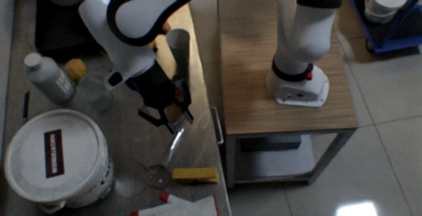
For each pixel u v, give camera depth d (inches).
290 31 37.02
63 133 34.62
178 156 41.44
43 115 35.47
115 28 24.63
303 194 73.48
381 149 77.18
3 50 46.94
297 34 36.16
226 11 56.88
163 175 40.01
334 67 51.63
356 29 91.50
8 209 39.38
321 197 73.09
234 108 49.24
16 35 50.07
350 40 90.05
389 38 82.51
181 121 43.40
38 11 49.87
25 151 33.93
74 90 45.82
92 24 27.88
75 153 33.67
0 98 44.10
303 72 45.04
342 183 74.21
